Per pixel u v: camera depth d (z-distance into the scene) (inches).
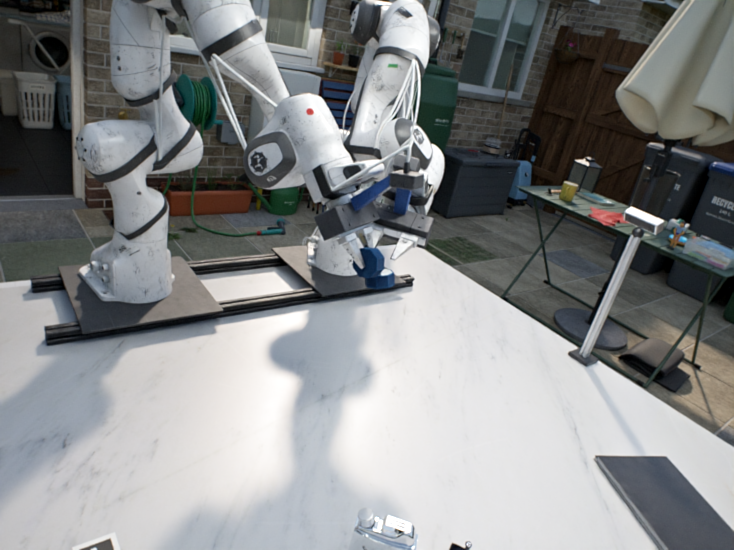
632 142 200.80
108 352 40.59
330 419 38.88
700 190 170.70
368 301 57.21
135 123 40.25
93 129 37.97
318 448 35.97
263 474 32.97
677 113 105.00
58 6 235.78
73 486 29.35
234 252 129.71
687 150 167.67
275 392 40.39
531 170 230.42
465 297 63.23
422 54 42.68
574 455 40.68
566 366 53.04
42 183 144.89
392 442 37.98
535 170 235.44
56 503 28.18
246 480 32.28
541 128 232.80
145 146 39.99
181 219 141.67
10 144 169.46
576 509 35.54
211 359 42.46
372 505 32.50
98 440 32.68
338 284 56.27
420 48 42.47
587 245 198.42
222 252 128.33
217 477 32.03
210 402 37.91
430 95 158.31
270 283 56.39
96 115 127.49
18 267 103.13
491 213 207.49
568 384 49.99
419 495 33.98
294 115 33.18
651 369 113.65
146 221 42.79
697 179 164.20
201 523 28.96
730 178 154.73
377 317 54.38
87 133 37.94
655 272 184.60
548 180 232.92
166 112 40.60
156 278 45.52
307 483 33.04
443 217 192.56
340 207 32.83
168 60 40.01
